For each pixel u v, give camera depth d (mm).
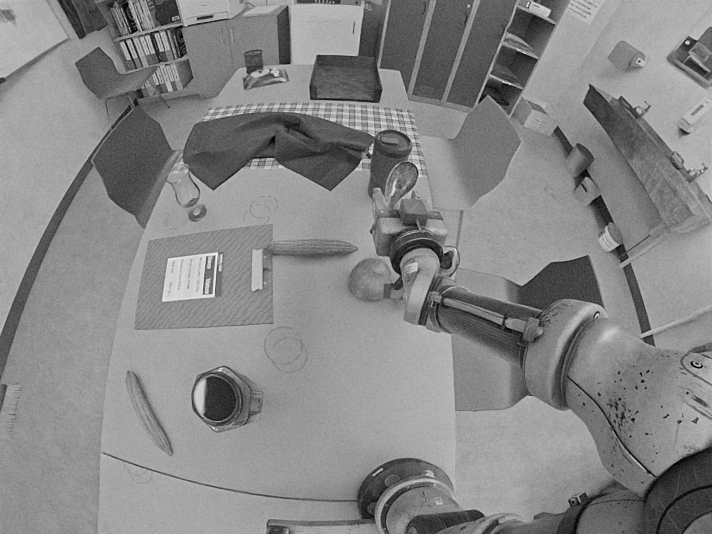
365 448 457
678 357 59
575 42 1558
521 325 131
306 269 595
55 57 957
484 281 926
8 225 936
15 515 601
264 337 527
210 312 532
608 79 1488
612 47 1339
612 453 65
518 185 1856
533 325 124
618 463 61
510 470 1042
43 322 1073
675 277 1160
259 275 567
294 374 504
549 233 1691
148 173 936
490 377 800
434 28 1500
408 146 536
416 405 498
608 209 1812
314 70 918
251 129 774
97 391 995
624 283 1609
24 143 942
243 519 369
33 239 1140
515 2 1175
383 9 1528
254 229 621
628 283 1608
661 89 1055
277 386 491
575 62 1739
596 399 84
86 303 1177
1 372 876
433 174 1149
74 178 1450
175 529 333
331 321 554
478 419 1157
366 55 2117
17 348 968
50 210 1263
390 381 514
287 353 519
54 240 1315
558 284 732
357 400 495
